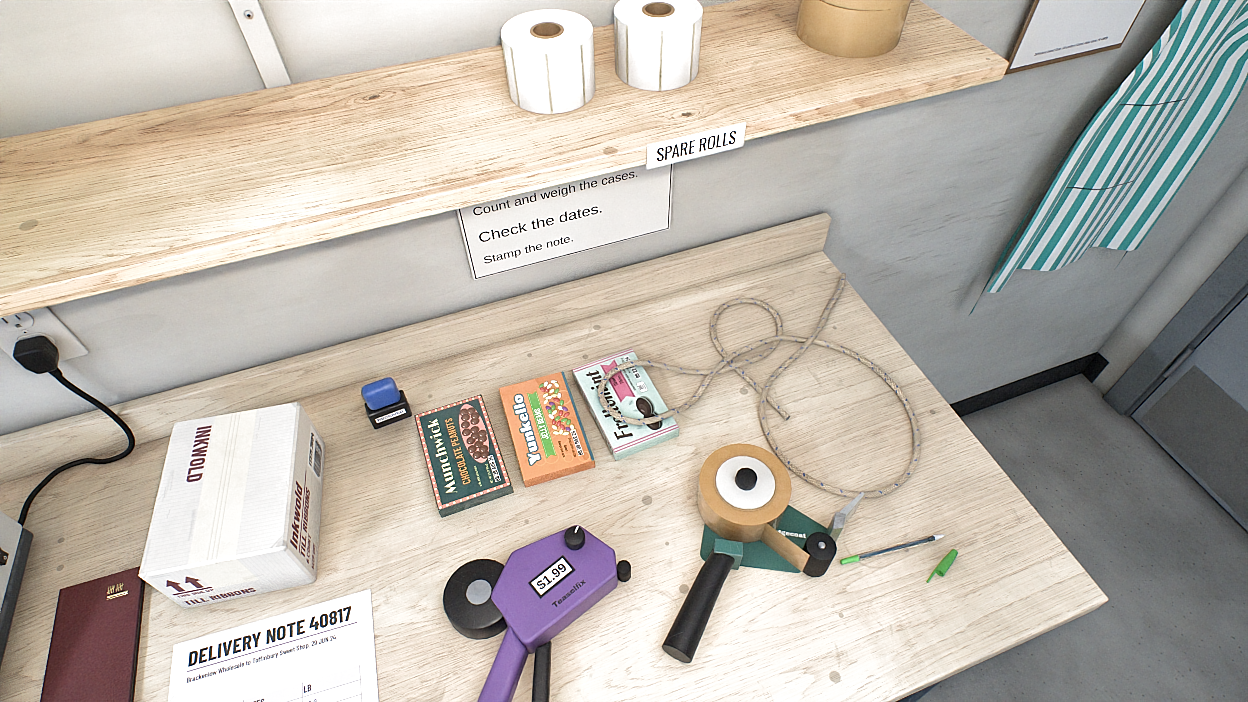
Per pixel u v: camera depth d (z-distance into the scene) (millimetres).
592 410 971
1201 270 1737
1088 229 1443
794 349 1060
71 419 902
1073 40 1059
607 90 687
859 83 692
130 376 902
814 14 715
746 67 713
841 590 826
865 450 947
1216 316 1730
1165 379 1916
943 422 975
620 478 922
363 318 971
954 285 1494
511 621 764
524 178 605
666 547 861
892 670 770
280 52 688
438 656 782
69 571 846
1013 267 1429
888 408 990
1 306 520
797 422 976
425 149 626
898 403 996
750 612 810
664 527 878
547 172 609
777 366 1039
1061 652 1639
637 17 657
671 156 644
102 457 947
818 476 922
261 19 649
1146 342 1929
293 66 702
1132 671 1611
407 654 783
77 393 862
